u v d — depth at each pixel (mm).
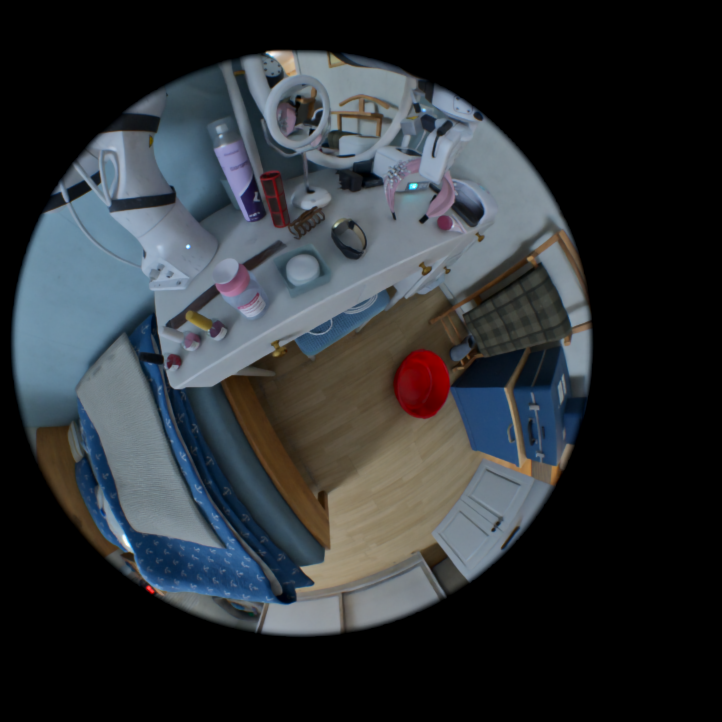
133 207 126
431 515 654
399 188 302
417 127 91
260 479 447
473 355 812
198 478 334
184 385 268
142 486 366
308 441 906
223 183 262
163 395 399
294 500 481
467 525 407
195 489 335
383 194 320
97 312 337
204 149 196
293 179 362
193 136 154
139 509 313
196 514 317
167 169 190
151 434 403
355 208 311
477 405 646
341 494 804
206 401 485
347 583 531
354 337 1011
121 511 280
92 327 354
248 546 288
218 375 339
